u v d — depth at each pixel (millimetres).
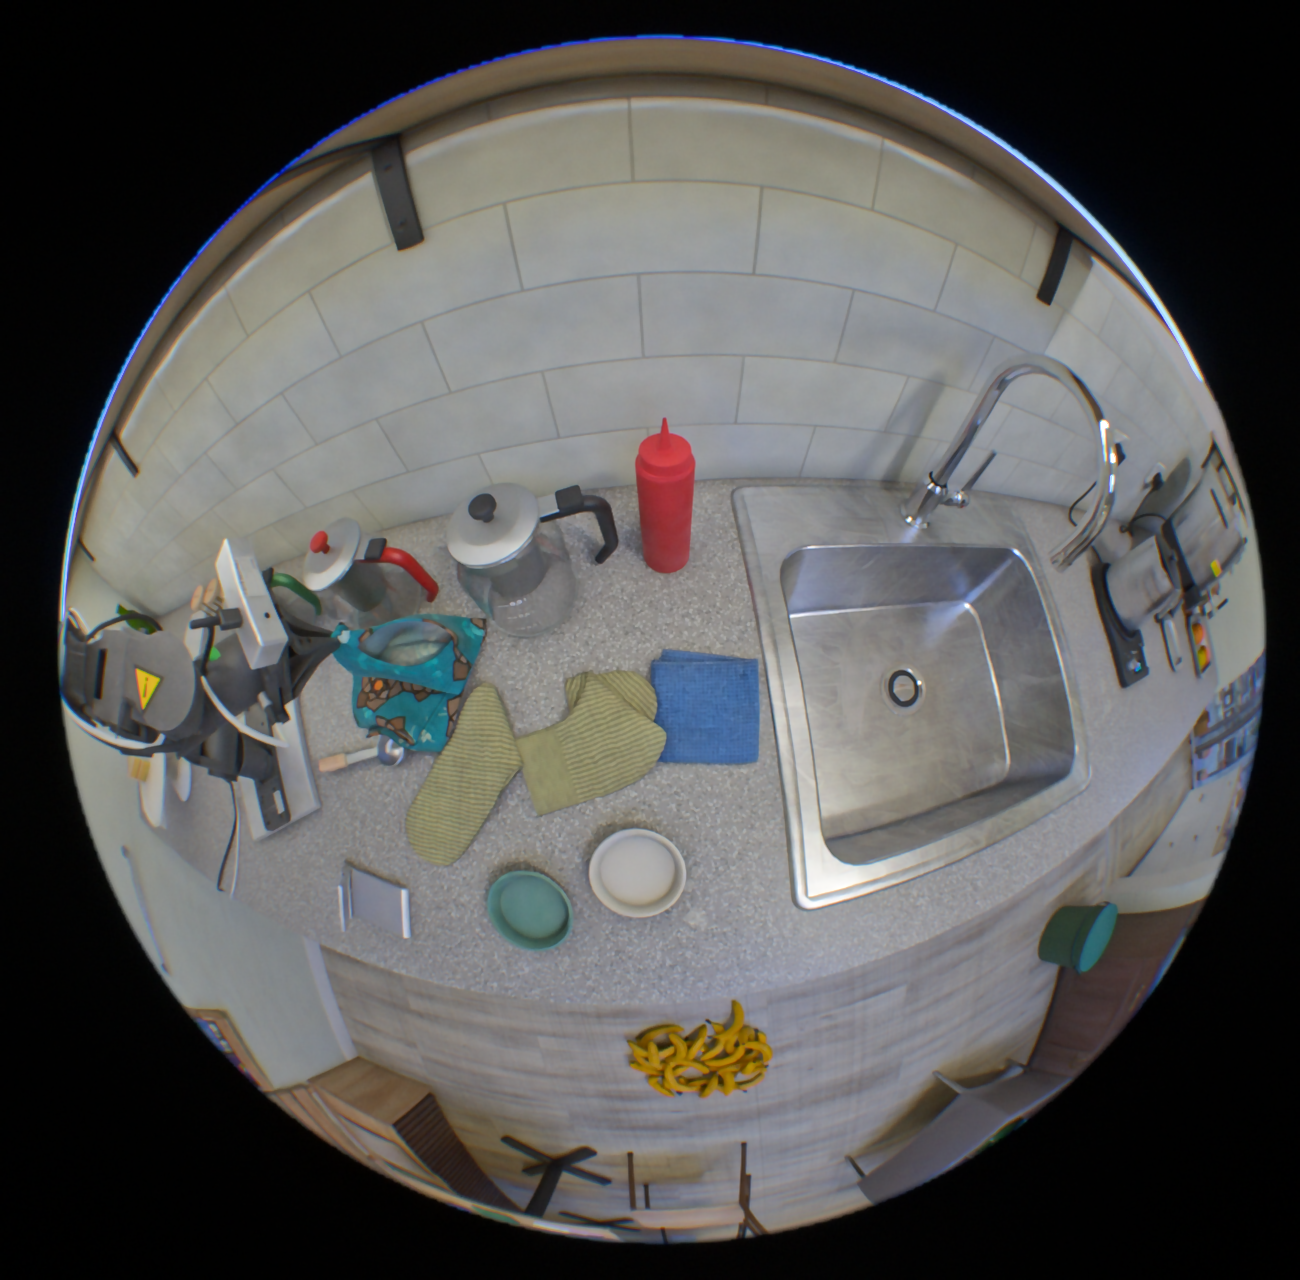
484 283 249
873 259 233
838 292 279
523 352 334
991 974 891
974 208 125
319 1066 461
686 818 405
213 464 287
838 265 248
